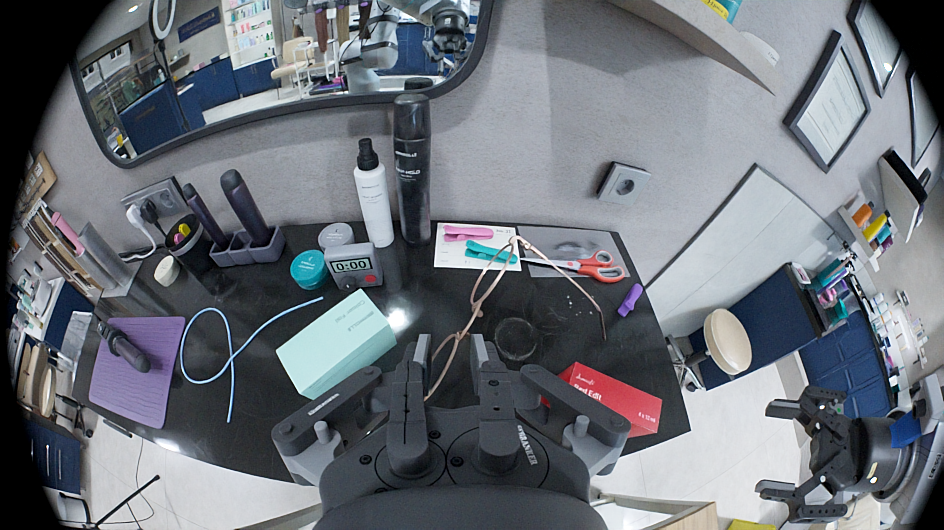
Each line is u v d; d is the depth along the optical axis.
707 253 0.688
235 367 0.293
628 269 0.517
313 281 0.368
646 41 0.234
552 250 0.505
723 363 0.885
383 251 0.443
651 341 0.434
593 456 0.082
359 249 0.338
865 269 0.999
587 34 0.238
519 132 0.375
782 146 0.338
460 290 0.427
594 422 0.090
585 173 0.451
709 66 0.243
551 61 0.276
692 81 0.274
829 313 0.717
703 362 1.312
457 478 0.067
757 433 1.155
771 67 0.125
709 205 0.523
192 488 0.580
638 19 0.207
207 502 0.580
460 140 0.378
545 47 0.258
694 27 0.124
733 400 1.268
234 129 0.260
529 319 0.419
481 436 0.074
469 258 0.462
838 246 0.696
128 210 0.229
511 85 0.307
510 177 0.450
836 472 0.076
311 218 0.459
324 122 0.307
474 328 0.397
